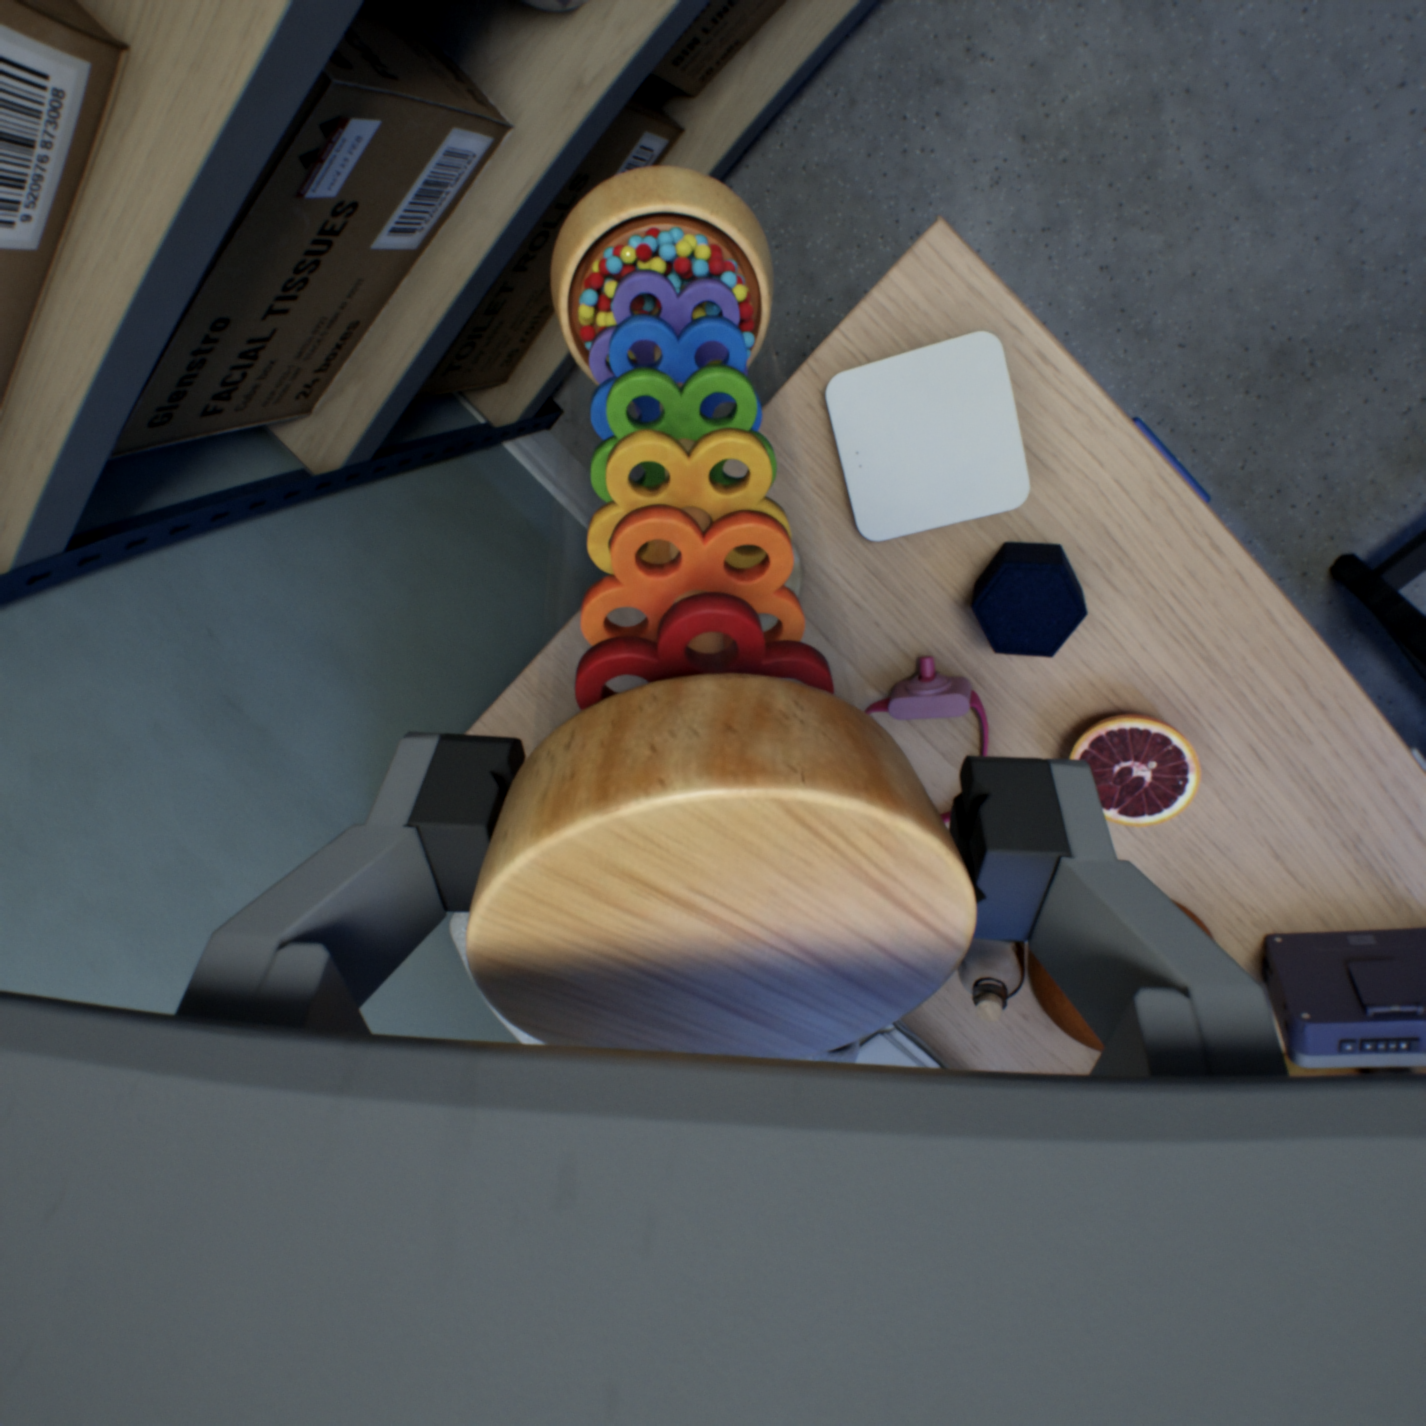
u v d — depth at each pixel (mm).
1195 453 1273
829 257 1307
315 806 787
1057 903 113
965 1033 695
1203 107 1115
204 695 779
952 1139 78
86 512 804
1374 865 568
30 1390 66
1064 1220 73
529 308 1207
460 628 1066
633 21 771
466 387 1241
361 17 709
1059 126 1171
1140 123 1142
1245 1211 73
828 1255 72
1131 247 1202
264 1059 84
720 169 1183
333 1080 82
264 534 946
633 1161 77
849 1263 72
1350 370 1179
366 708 894
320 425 994
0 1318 68
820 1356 67
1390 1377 65
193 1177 76
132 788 683
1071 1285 70
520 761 128
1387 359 1160
